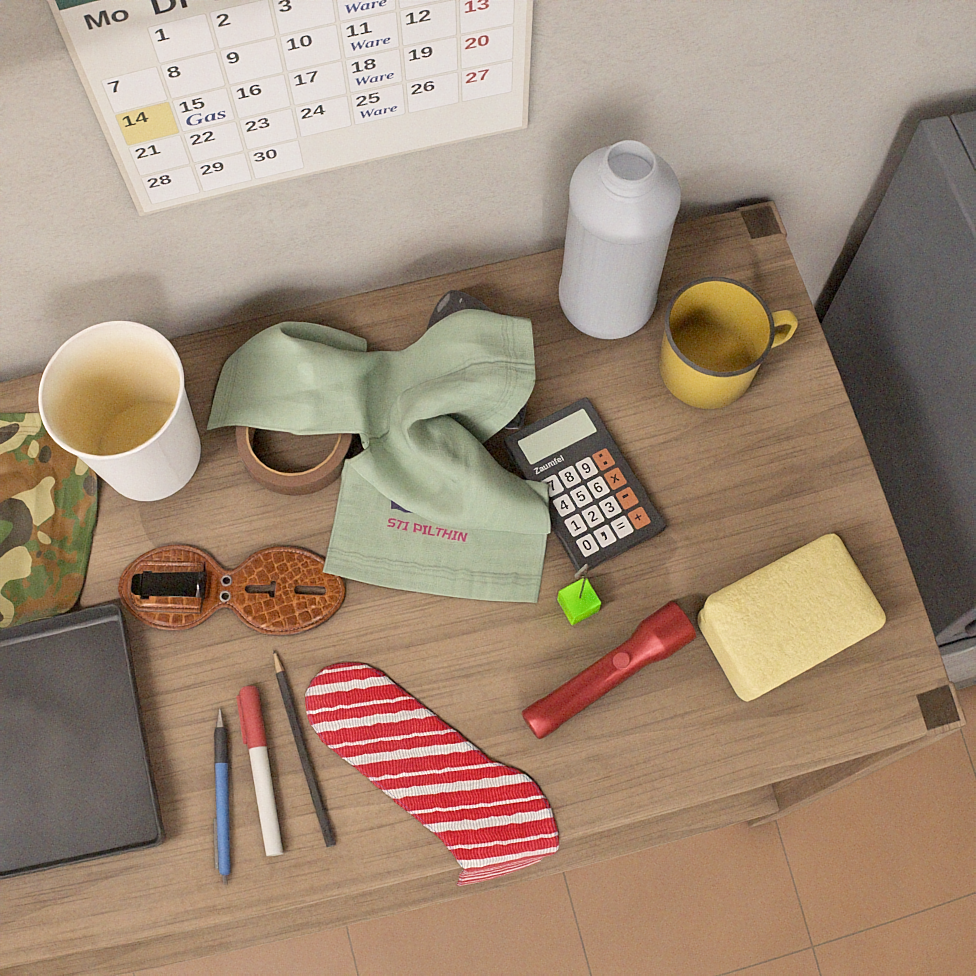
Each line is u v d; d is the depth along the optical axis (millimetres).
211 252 1065
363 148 976
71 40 781
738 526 1084
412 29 860
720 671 1042
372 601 1066
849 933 1680
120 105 853
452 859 994
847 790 1748
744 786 1010
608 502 1080
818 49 999
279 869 992
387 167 1017
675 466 1104
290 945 1686
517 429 1117
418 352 1107
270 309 1178
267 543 1084
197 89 860
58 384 1014
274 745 1026
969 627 1299
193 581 1059
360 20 838
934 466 1240
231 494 1099
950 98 1112
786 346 1142
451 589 1067
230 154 939
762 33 964
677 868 1716
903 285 1211
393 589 1069
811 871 1710
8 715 1032
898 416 1300
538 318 1153
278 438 1117
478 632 1056
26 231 965
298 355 1078
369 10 831
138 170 926
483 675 1044
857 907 1692
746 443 1110
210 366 1141
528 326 1065
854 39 996
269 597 1062
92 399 1072
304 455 1111
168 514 1094
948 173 1066
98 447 1105
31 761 1019
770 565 1023
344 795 1012
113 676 1043
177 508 1096
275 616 1056
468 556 1076
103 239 1005
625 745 1023
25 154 880
